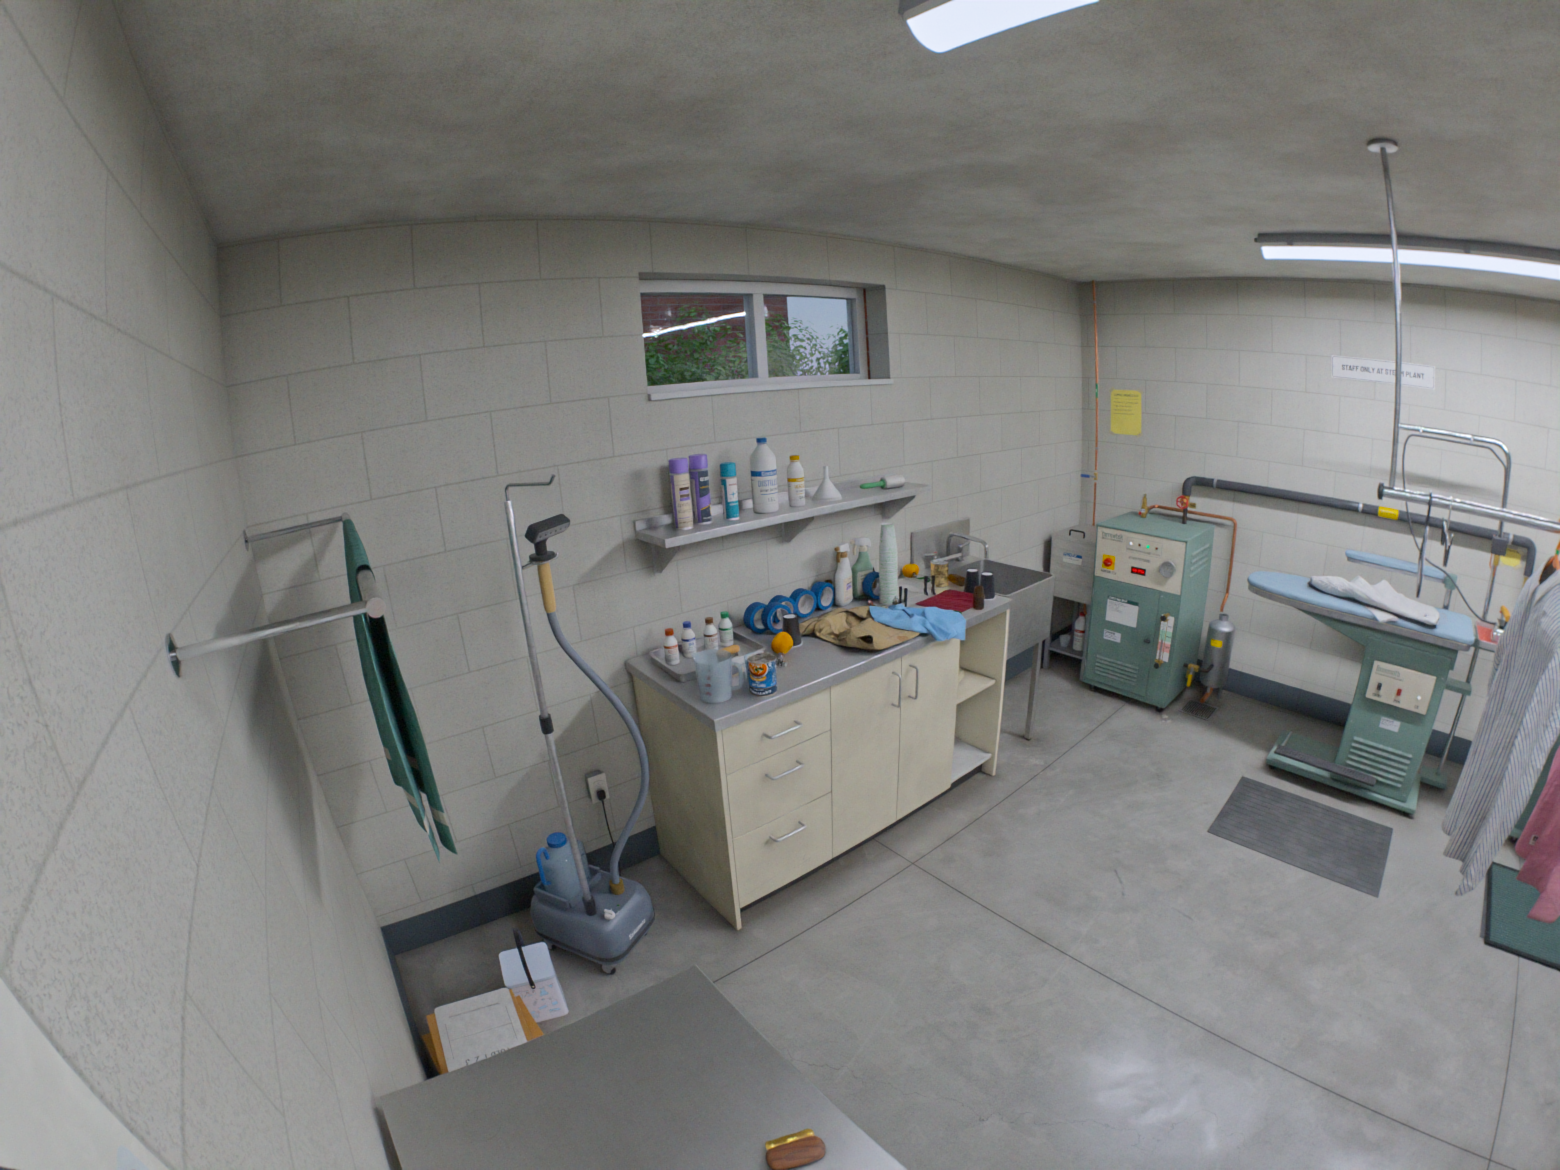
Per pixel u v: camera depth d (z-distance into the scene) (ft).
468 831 7.149
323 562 5.741
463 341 6.105
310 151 3.328
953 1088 4.972
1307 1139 3.262
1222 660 10.785
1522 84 1.285
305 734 5.881
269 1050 1.652
